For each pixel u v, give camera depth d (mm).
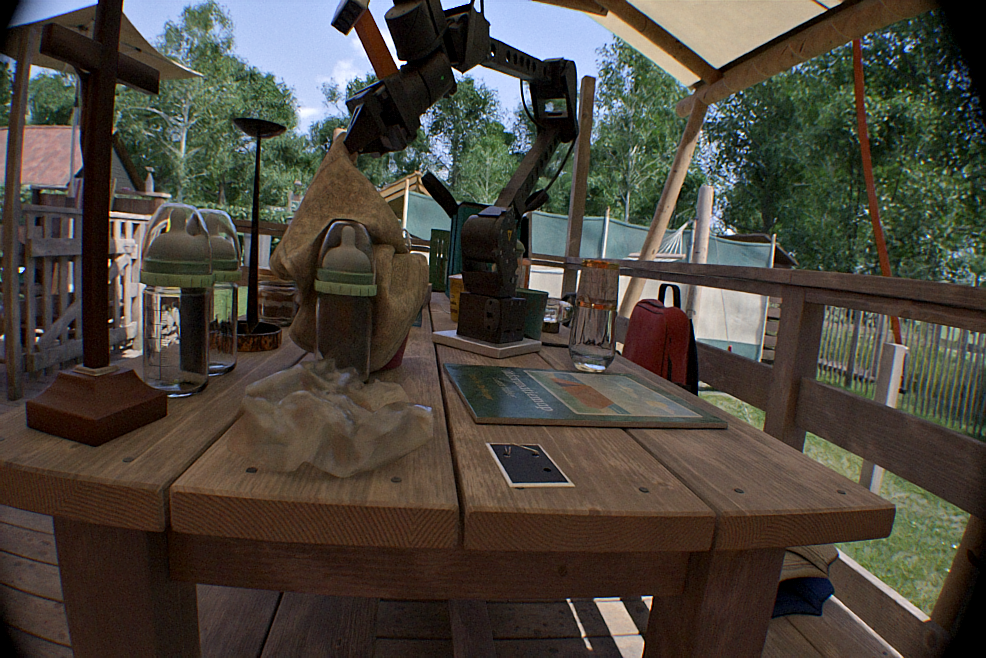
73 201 3943
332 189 562
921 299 703
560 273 3212
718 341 4657
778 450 484
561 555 435
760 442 505
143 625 361
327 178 563
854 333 5563
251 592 679
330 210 560
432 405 505
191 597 438
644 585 452
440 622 1358
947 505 2365
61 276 2691
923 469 703
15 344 2333
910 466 730
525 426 477
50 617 1074
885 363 1930
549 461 394
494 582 429
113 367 356
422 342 849
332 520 299
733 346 4683
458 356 770
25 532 1362
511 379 625
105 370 348
